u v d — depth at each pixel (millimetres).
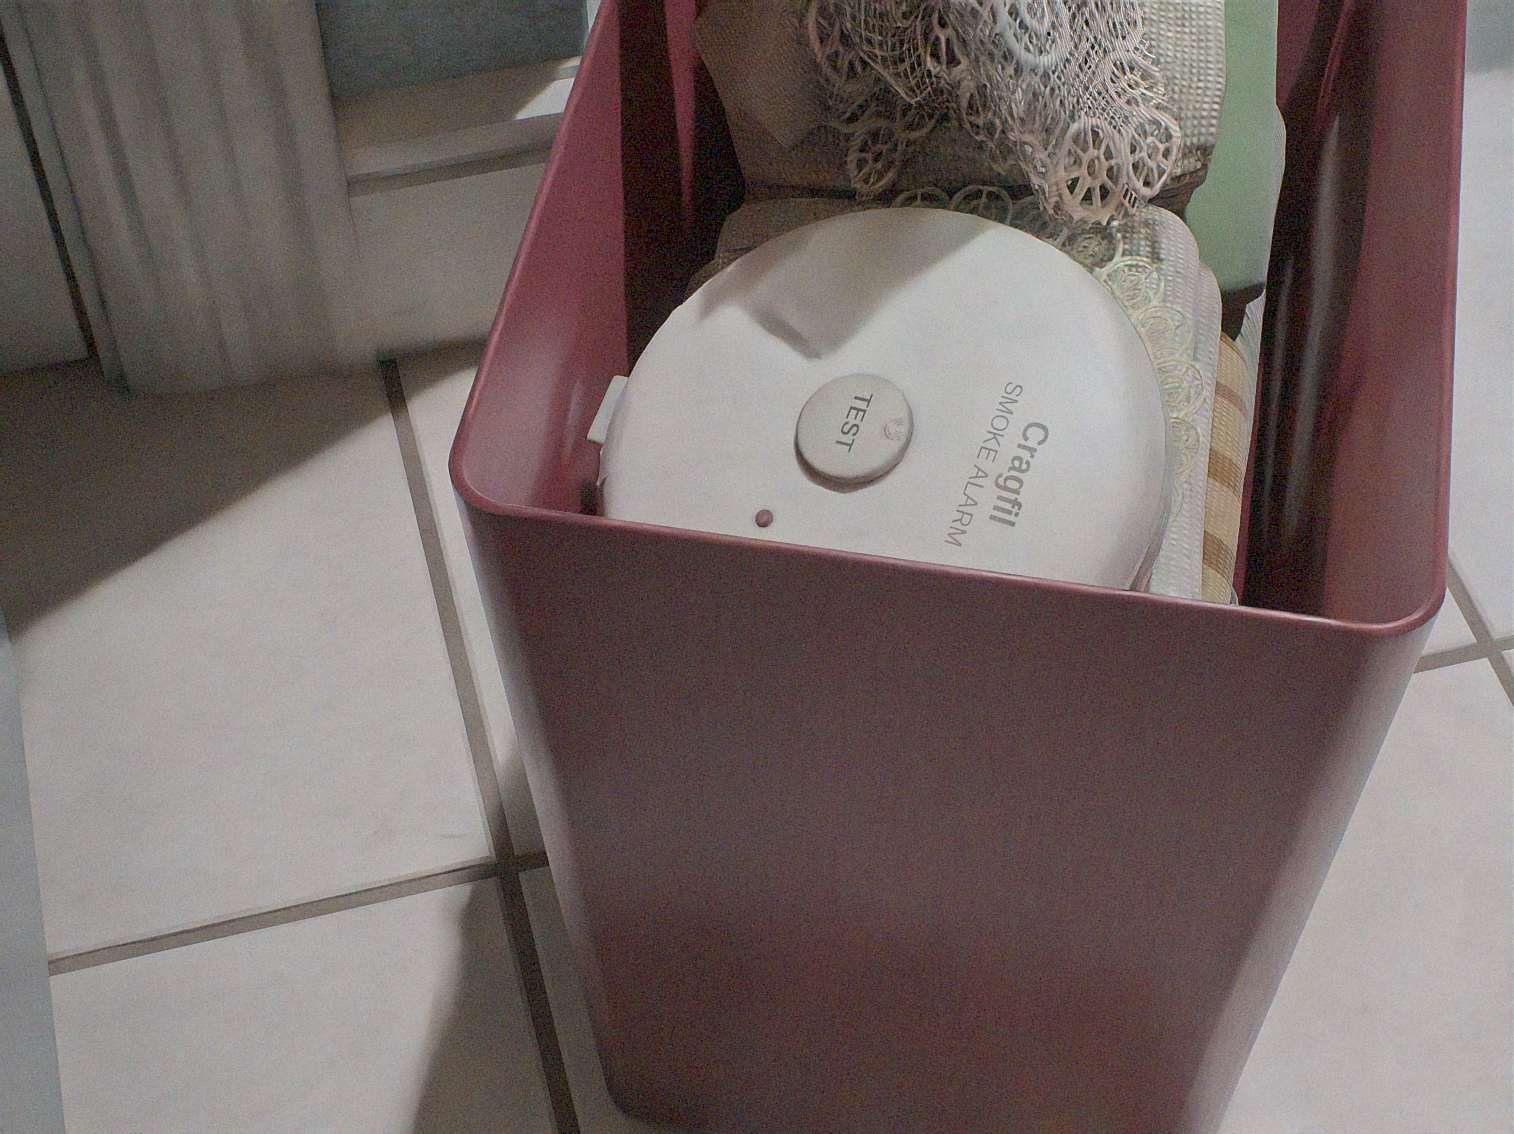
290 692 829
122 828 798
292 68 804
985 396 562
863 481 561
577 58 852
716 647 534
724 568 511
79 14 778
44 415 900
